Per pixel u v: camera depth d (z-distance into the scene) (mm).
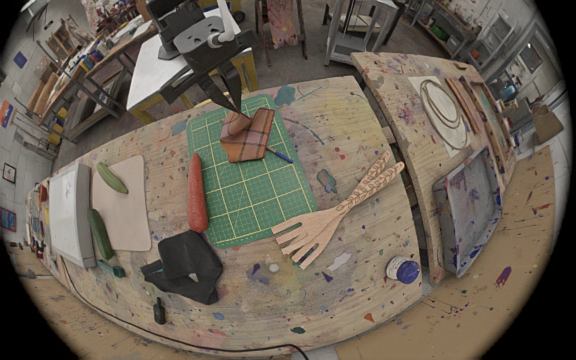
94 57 722
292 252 265
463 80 415
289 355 165
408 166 335
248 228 281
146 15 861
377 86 399
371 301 212
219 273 243
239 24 1913
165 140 350
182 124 364
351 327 189
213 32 106
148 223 276
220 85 1481
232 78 210
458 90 392
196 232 269
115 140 356
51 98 613
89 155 339
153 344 123
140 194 297
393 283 222
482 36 922
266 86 1457
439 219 261
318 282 241
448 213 230
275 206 295
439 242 240
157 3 111
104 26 1349
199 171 298
